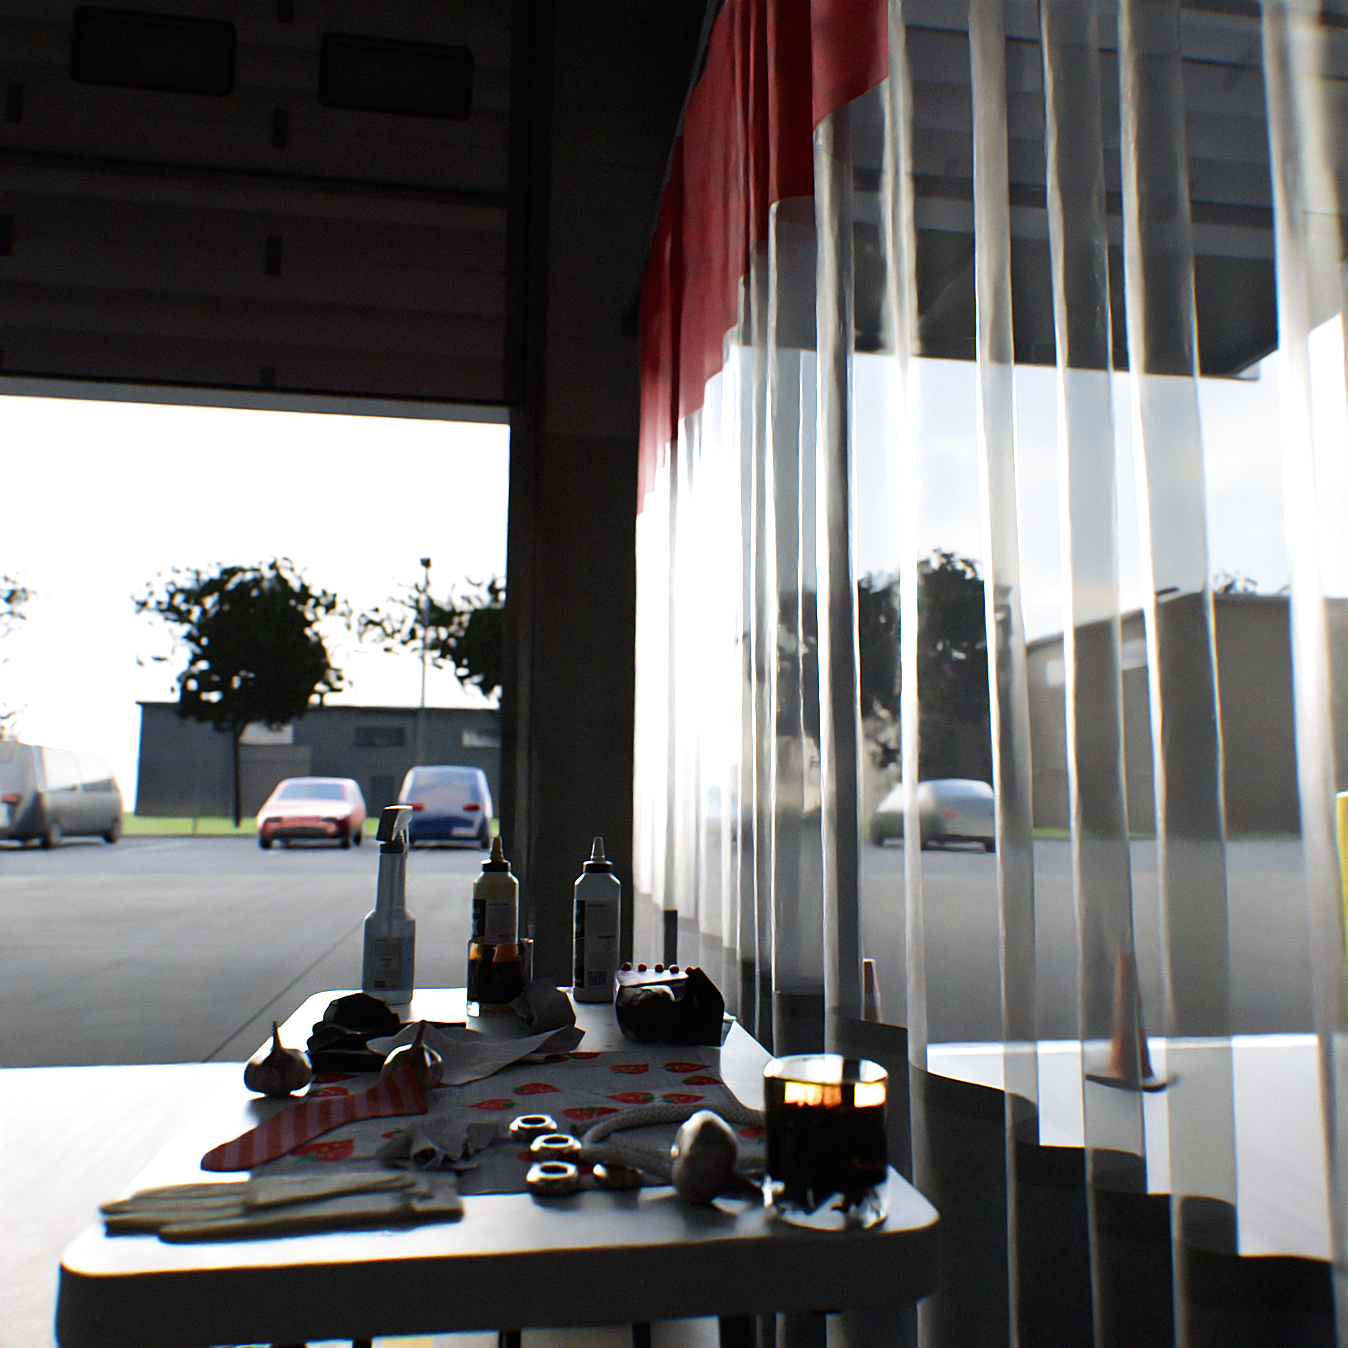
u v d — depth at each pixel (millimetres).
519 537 4354
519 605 4324
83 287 4134
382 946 1449
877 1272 690
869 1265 690
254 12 4352
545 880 4221
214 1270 633
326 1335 638
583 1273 663
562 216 4530
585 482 4420
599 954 1483
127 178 4203
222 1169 797
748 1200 748
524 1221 707
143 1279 626
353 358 4259
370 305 4296
